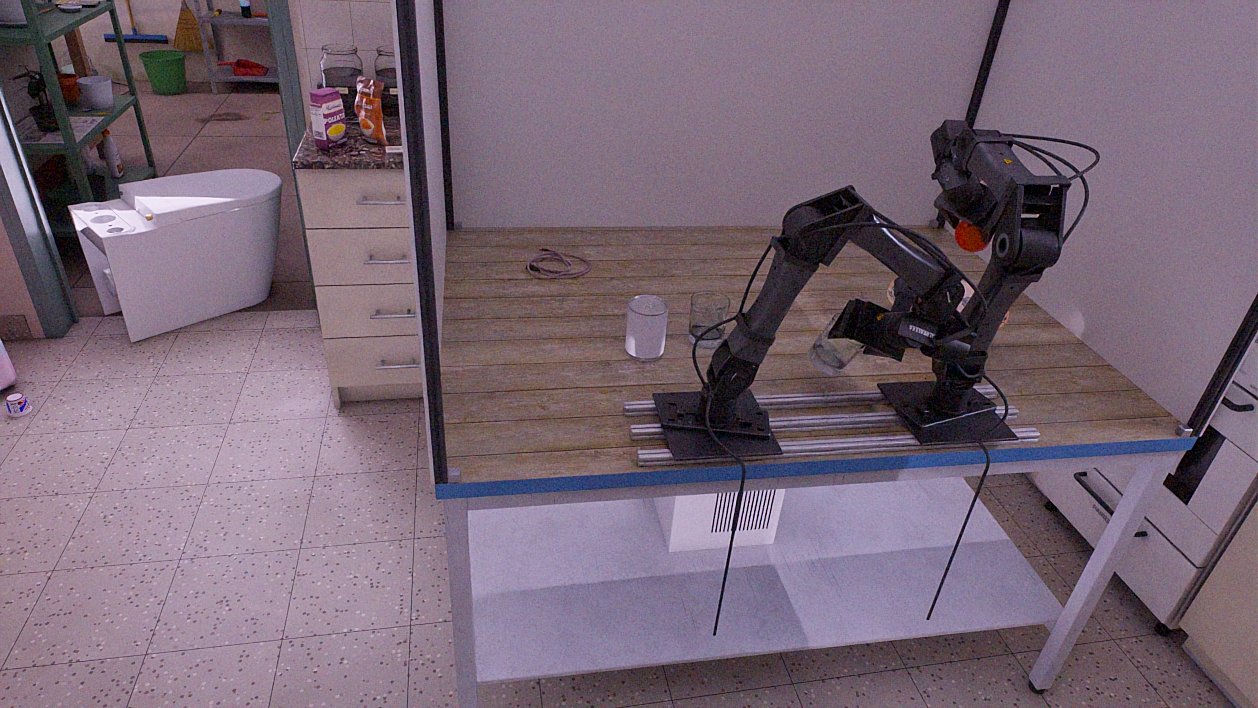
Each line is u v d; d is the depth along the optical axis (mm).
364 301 2517
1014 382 1654
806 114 2115
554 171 2079
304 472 2450
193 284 3039
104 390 2725
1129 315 1689
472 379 1528
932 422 1450
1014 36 2017
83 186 3235
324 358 2980
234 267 3126
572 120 2016
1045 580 2284
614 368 1595
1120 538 1680
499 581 1848
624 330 1723
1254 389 1796
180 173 4409
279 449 2532
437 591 2101
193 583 2068
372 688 1851
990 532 2100
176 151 4691
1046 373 1694
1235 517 1876
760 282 1964
